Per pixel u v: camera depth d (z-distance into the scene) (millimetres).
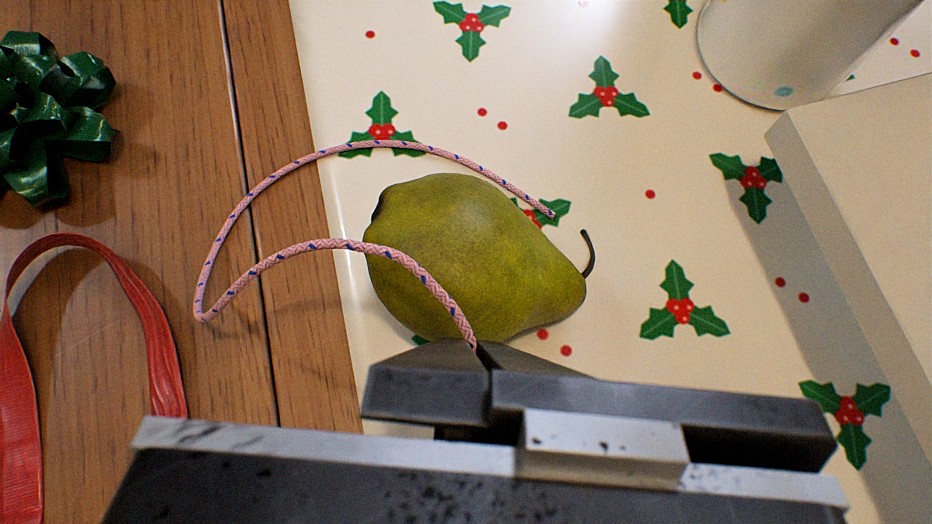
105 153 286
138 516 81
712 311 286
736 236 299
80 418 255
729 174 309
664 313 284
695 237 297
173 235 283
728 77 313
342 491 86
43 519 242
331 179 296
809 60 282
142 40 314
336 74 314
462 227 227
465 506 86
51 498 245
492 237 228
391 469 89
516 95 317
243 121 303
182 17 320
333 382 266
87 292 272
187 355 266
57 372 261
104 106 301
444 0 333
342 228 288
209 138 299
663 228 298
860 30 262
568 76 322
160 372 260
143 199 287
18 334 265
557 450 89
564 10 336
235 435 91
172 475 85
